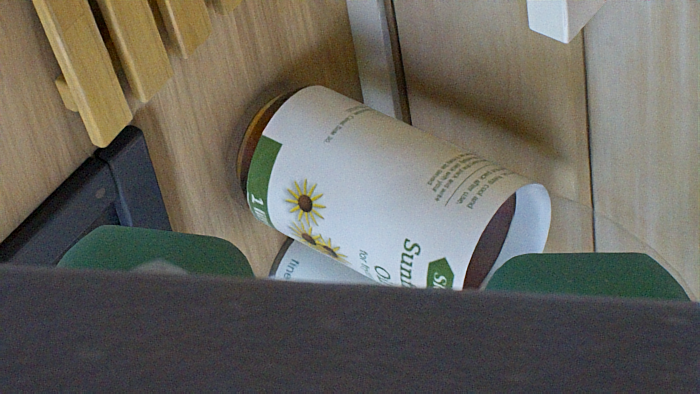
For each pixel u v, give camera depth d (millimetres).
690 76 875
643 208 966
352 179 919
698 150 906
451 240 887
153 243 151
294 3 967
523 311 52
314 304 52
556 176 997
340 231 925
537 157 997
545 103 961
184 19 868
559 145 977
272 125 948
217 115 951
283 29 968
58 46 808
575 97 943
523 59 949
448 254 887
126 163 884
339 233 926
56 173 867
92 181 870
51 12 793
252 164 950
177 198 952
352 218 918
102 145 857
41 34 822
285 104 953
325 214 927
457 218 888
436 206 895
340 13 1005
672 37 865
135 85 862
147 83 864
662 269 151
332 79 1024
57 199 864
